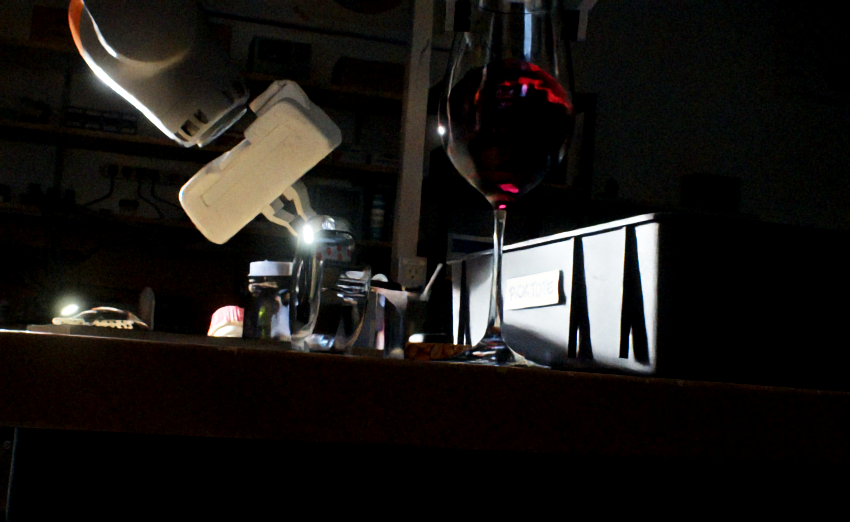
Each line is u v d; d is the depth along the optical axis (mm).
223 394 533
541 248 862
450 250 3852
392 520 609
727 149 4713
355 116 4238
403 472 613
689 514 663
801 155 4819
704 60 4714
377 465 609
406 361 562
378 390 555
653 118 4620
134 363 522
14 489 548
